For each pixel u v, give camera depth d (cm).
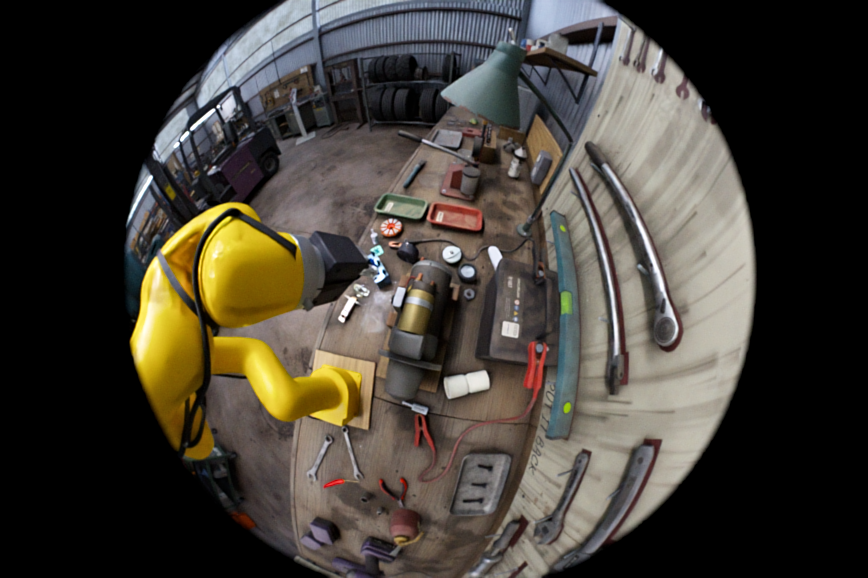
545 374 43.8
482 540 18.2
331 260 17.2
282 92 229.1
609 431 15.3
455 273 61.8
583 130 39.7
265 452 72.2
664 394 8.8
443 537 19.9
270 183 229.8
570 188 46.9
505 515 22.3
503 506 26.2
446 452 37.6
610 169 25.4
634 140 17.5
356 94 251.0
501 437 39.7
